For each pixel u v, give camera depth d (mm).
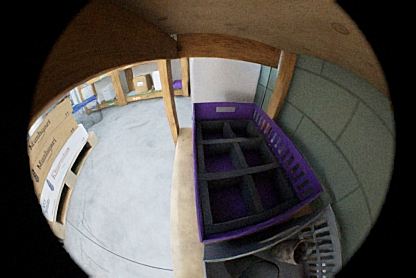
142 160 690
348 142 179
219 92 720
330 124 268
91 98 852
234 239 246
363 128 104
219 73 624
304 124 426
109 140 812
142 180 573
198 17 136
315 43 101
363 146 105
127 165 637
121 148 753
